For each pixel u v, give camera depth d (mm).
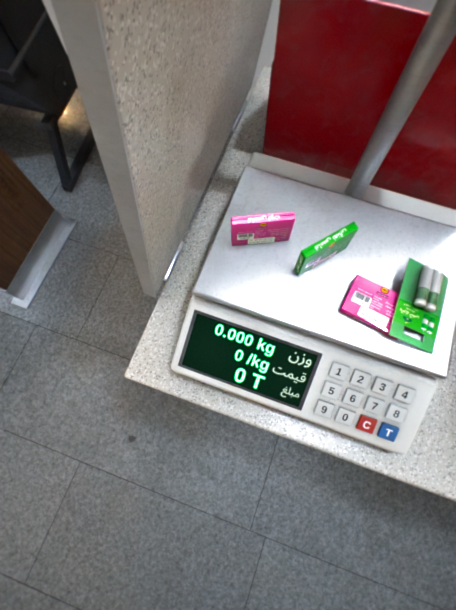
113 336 1446
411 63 308
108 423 1339
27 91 1222
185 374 457
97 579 1182
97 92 171
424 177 516
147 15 172
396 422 421
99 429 1332
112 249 1571
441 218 479
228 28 330
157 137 255
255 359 437
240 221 396
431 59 296
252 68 575
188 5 217
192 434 1327
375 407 419
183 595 1168
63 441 1319
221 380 448
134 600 1164
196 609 1156
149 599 1165
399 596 1168
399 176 531
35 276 1514
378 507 1251
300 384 432
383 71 400
